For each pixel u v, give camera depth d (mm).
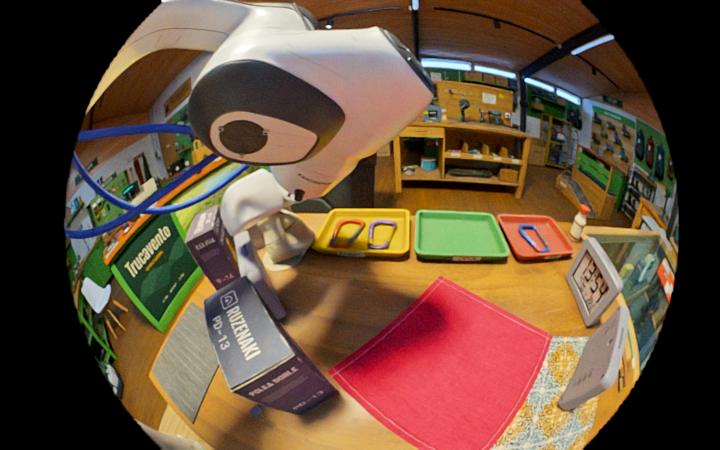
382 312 284
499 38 1795
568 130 3074
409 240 414
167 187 101
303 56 80
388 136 153
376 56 91
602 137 2042
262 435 117
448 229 427
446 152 2264
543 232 377
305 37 79
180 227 1353
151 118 2146
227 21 72
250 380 94
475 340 222
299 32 79
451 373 191
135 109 1469
